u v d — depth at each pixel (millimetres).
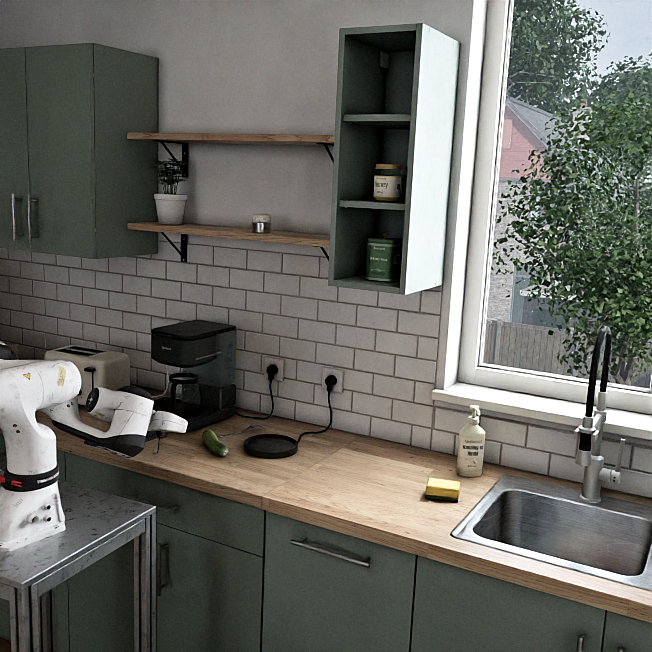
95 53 2537
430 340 2433
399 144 2377
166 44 2777
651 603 1622
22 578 1575
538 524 2182
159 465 2269
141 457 2326
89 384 2739
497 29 2316
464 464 2273
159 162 2873
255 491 2111
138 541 1936
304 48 2506
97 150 2601
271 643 2165
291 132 2576
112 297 3088
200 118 2751
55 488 1799
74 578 2545
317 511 2001
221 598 2234
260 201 2678
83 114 2568
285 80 2558
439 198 2264
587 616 1701
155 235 2912
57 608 2612
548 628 1751
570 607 1718
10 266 3362
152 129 2822
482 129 2383
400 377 2507
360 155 2283
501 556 1800
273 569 2122
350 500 2079
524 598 1769
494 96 2350
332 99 2483
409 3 2310
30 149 2717
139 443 1993
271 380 2728
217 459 2337
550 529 2166
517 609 1781
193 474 2212
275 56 2563
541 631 1760
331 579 2030
